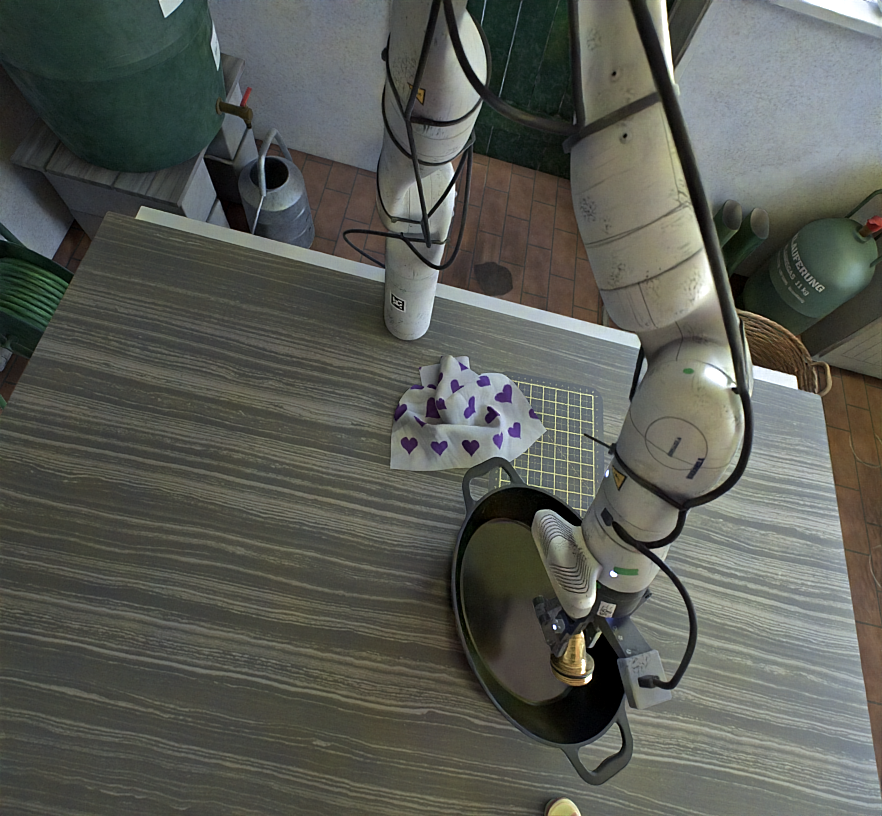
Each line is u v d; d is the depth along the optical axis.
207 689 0.662
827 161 1.656
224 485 0.758
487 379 0.848
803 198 1.791
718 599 0.812
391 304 0.816
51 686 0.638
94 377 0.786
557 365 0.923
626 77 0.249
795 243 1.763
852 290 1.686
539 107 1.936
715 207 1.895
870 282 1.803
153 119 1.277
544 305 1.952
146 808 0.610
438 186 0.609
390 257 0.721
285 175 1.788
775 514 0.883
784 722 0.759
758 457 0.919
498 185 2.139
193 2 1.214
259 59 1.726
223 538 0.731
